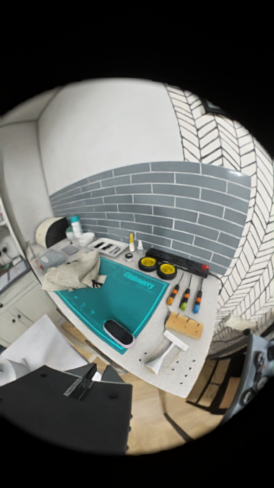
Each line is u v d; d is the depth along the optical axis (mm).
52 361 208
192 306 304
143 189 408
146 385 603
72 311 353
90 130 296
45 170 721
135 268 493
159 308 327
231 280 339
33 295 773
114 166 407
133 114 163
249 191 129
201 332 213
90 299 388
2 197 552
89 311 348
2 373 83
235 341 406
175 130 157
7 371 102
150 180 363
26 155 500
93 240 729
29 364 186
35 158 594
